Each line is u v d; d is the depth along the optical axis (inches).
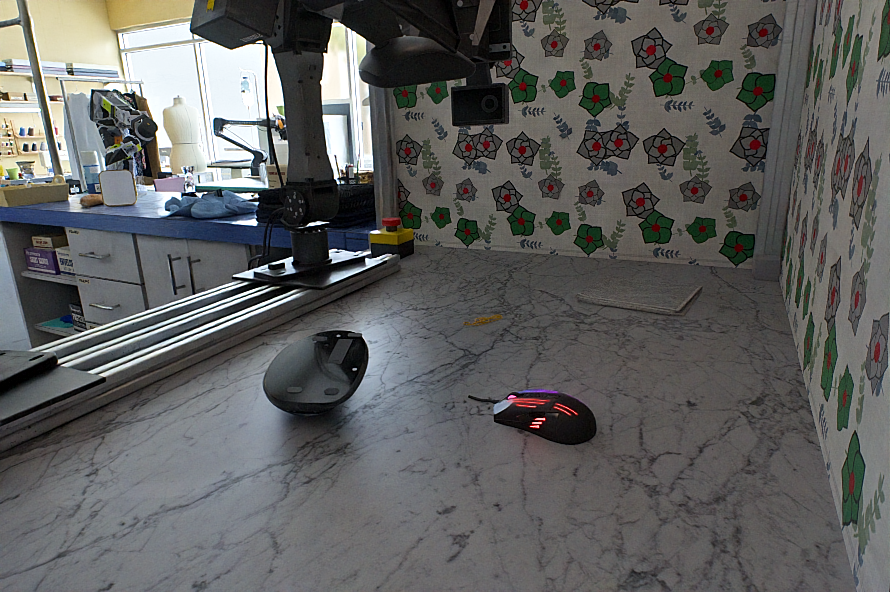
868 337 14.52
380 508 16.43
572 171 44.45
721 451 18.70
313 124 35.24
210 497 17.16
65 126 189.07
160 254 75.93
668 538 14.91
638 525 15.42
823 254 22.31
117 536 15.62
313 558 14.60
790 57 35.21
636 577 13.68
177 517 16.31
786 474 17.40
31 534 15.80
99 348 26.11
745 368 24.76
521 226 47.50
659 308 31.93
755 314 31.41
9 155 249.74
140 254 77.98
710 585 13.38
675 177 41.30
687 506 16.11
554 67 42.99
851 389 15.64
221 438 20.43
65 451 19.91
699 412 21.20
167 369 25.64
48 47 260.38
